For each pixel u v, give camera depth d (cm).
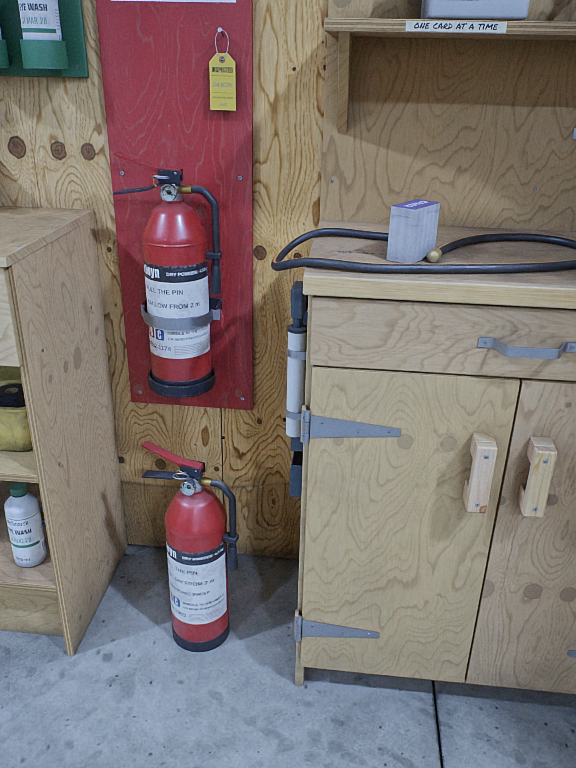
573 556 122.6
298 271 148.2
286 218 143.5
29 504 144.0
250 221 143.3
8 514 143.5
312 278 104.9
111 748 132.5
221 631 155.2
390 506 122.1
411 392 112.0
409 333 107.8
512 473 116.5
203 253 138.0
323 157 136.2
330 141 134.8
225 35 128.6
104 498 165.7
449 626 132.7
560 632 130.4
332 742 134.6
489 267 107.0
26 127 141.1
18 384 148.2
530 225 137.7
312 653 139.7
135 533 184.6
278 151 137.8
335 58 128.3
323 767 129.8
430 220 112.6
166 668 150.2
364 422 115.3
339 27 104.4
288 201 141.9
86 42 132.8
